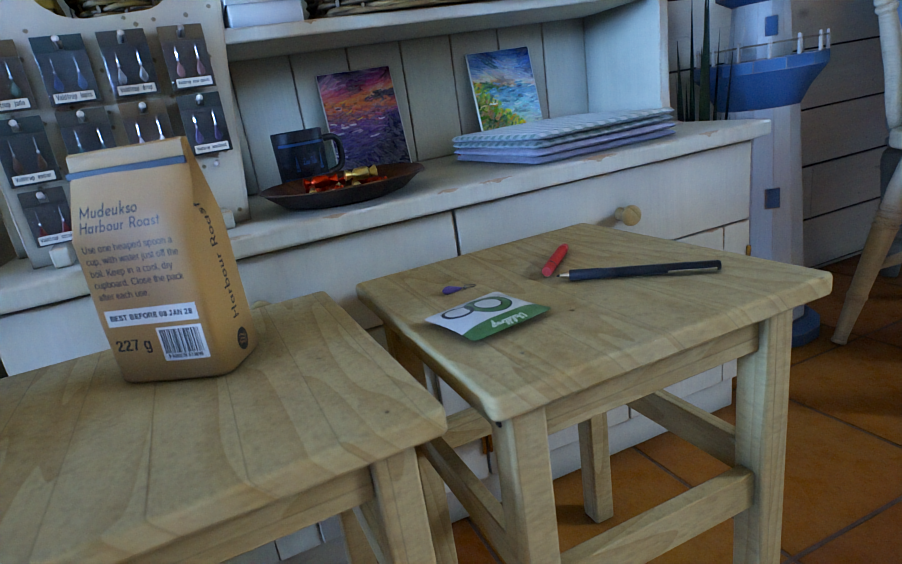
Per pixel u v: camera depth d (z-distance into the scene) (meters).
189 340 0.444
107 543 0.289
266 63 0.943
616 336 0.414
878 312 1.322
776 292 0.444
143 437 0.381
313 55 0.967
